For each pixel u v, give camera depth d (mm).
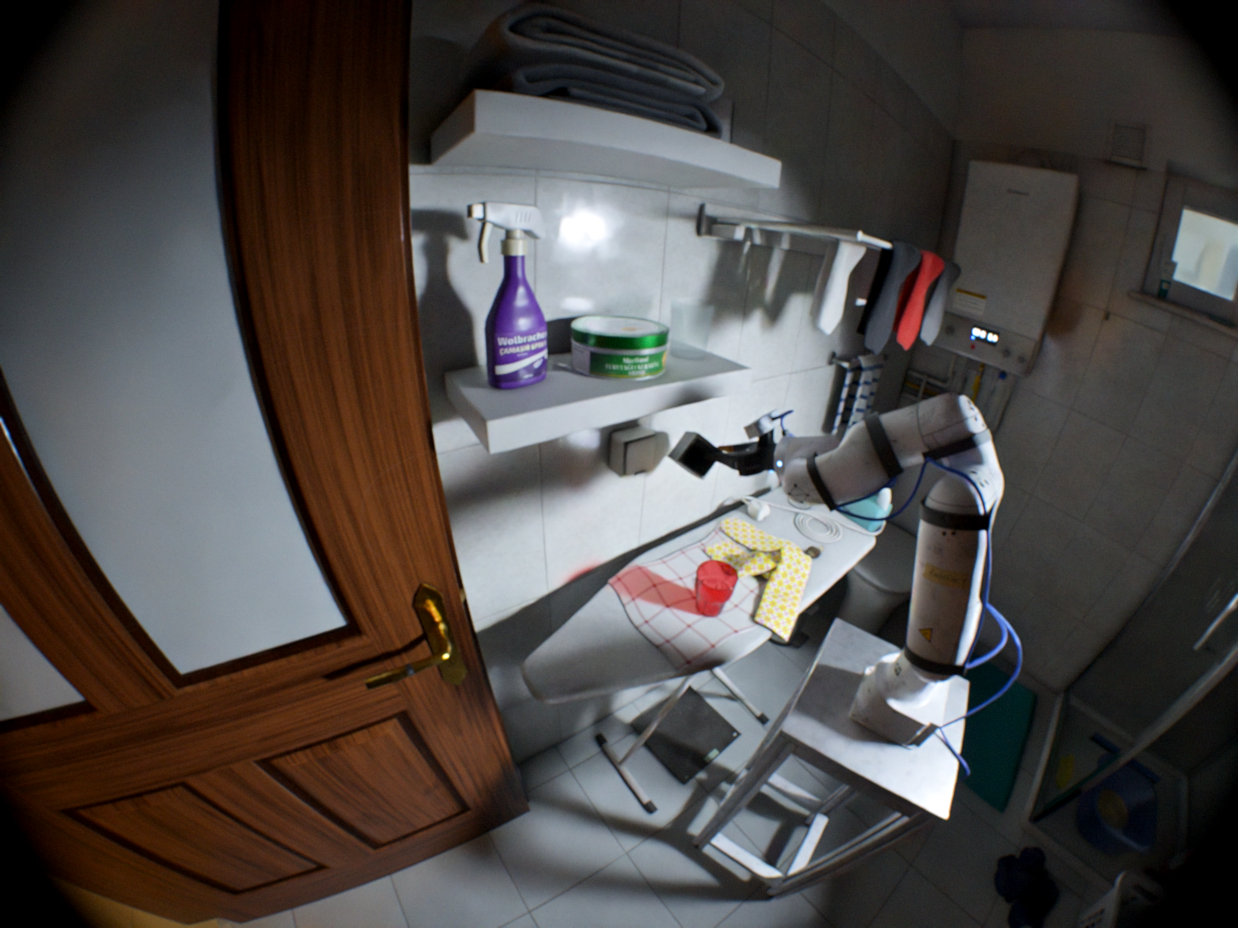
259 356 308
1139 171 700
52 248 161
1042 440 1264
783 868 893
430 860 873
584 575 952
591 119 352
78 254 179
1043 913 536
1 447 162
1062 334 1117
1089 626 1129
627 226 646
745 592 850
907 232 1228
